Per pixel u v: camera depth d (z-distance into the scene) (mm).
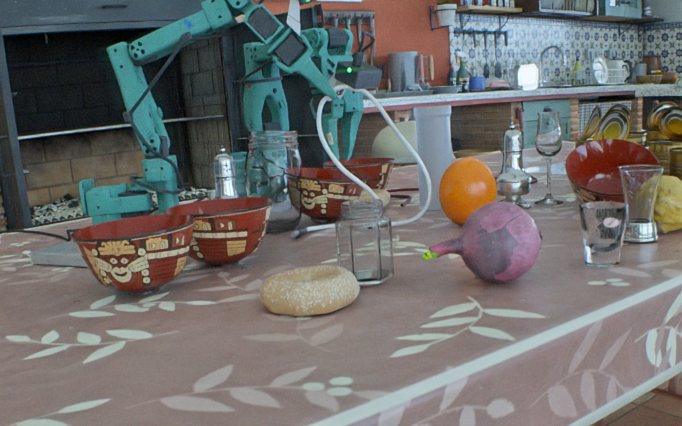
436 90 3901
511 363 442
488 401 447
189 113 3508
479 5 4614
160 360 508
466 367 429
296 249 856
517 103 4305
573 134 4701
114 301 685
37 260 901
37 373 501
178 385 458
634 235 743
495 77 4985
